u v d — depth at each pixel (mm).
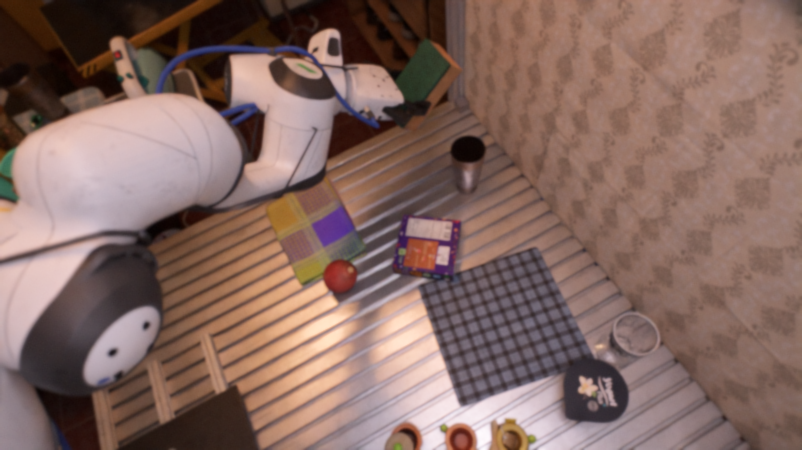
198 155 422
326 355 923
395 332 933
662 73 572
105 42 1613
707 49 503
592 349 871
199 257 1063
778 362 626
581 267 948
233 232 1096
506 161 1089
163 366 952
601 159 768
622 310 899
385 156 1144
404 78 863
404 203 1070
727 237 602
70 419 1657
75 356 323
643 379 849
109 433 882
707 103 534
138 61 1063
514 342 892
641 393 827
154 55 1090
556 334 890
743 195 549
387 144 1153
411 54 1865
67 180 340
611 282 927
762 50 452
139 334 359
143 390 937
